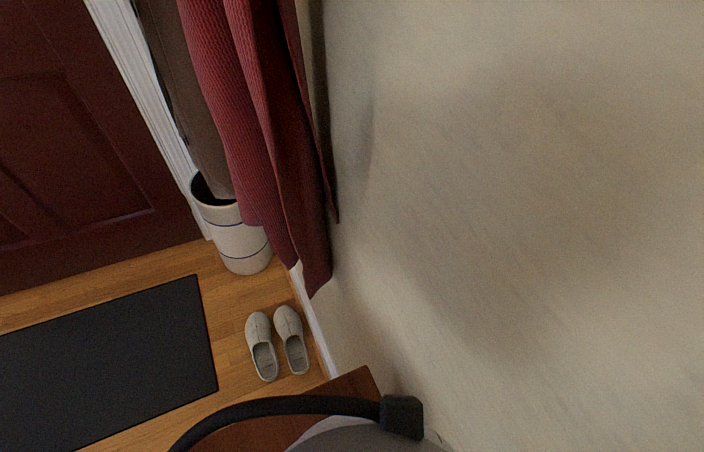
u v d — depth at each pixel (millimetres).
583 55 118
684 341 115
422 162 234
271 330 1266
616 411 149
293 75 296
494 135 166
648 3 97
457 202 210
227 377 1164
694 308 109
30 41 764
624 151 115
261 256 1346
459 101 182
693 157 98
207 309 1309
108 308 1286
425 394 367
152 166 1126
